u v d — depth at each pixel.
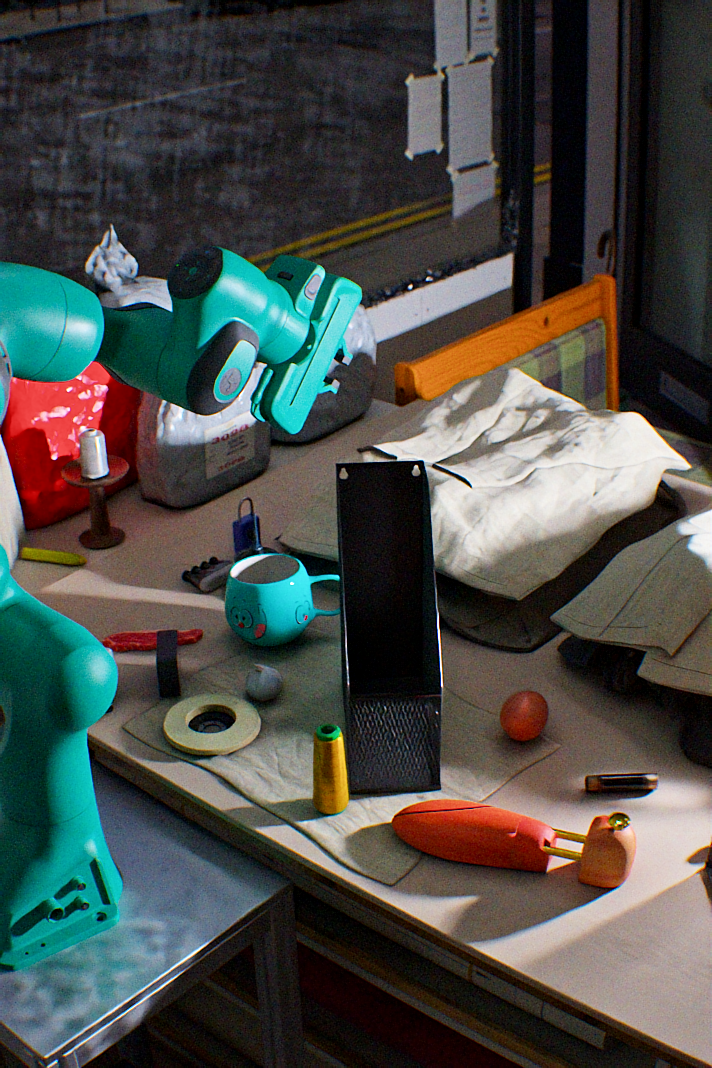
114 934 1.494
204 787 1.648
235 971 2.032
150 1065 2.066
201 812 1.660
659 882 1.470
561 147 4.849
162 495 2.363
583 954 1.376
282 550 2.179
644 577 1.750
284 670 1.873
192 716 1.762
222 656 1.909
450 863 1.516
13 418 2.241
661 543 1.791
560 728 1.739
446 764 1.679
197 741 1.703
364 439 2.553
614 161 4.727
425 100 3.547
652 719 1.749
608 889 1.465
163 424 2.286
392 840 1.554
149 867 1.599
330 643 1.931
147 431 2.327
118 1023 1.404
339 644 1.928
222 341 1.476
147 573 2.122
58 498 2.311
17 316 1.237
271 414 1.630
